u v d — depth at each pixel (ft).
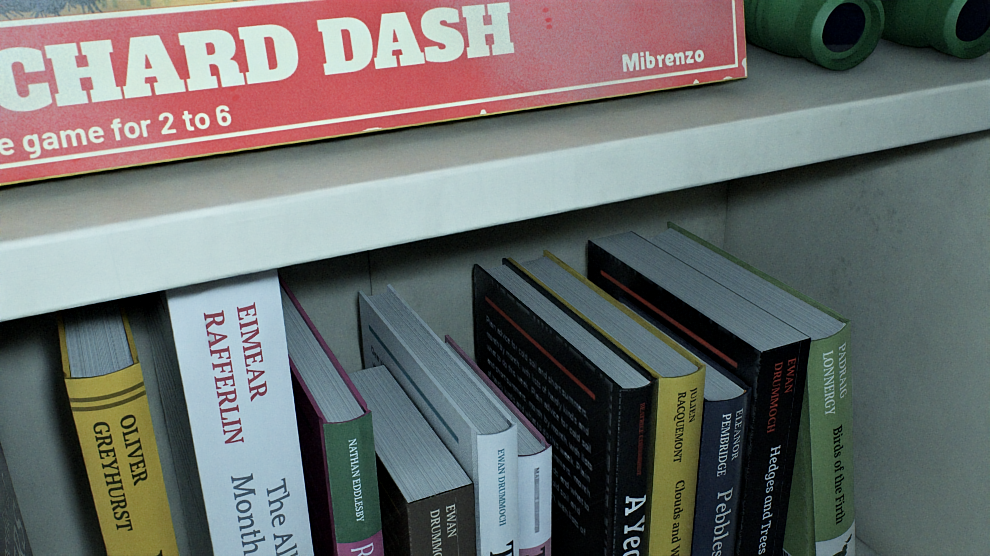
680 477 1.752
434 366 1.728
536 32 1.297
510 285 2.040
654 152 1.276
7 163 1.054
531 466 1.596
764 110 1.370
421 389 1.731
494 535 1.591
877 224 2.196
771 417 1.809
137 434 1.351
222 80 1.135
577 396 1.777
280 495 1.448
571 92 1.334
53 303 1.004
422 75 1.239
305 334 1.741
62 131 1.072
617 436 1.667
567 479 1.893
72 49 1.062
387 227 1.143
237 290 1.290
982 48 1.629
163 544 1.437
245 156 1.216
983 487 2.070
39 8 1.042
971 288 1.995
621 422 1.650
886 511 2.355
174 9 1.100
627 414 1.643
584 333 1.833
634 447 1.674
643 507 1.746
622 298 2.126
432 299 2.372
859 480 2.421
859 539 2.456
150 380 2.126
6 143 1.050
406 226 1.153
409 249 2.290
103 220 1.014
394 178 1.128
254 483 1.414
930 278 2.088
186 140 1.129
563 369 1.809
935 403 2.145
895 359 2.228
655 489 1.754
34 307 0.997
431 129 1.314
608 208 2.506
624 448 1.672
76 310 1.502
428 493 1.531
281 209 1.076
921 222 2.080
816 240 2.390
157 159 1.119
